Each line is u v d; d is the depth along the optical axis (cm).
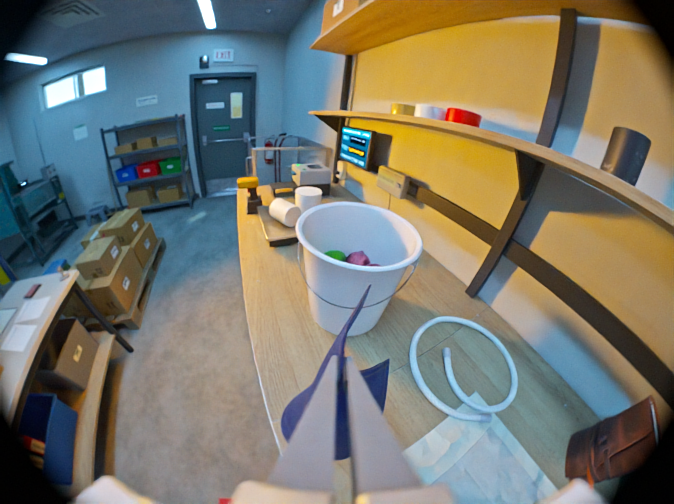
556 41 23.4
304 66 188.8
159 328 117.7
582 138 27.9
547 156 23.6
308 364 41.6
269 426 83.9
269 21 187.0
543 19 22.8
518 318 51.2
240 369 109.7
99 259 88.6
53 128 122.7
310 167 122.1
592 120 24.1
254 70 251.7
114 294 95.1
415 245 42.1
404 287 66.5
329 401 7.1
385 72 87.4
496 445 24.3
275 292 58.9
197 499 41.0
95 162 194.6
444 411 32.1
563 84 25.2
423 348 47.1
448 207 69.9
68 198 185.8
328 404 6.9
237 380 103.1
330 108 150.2
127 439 50.4
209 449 65.0
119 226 122.7
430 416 32.2
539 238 44.2
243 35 211.5
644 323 16.0
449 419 31.2
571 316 35.2
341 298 39.6
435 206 75.4
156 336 111.7
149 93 195.1
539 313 44.6
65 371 39.5
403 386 38.4
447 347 47.2
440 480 20.7
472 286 62.8
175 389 86.6
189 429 70.3
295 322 51.0
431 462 24.0
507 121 45.7
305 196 83.3
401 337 49.9
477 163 59.2
